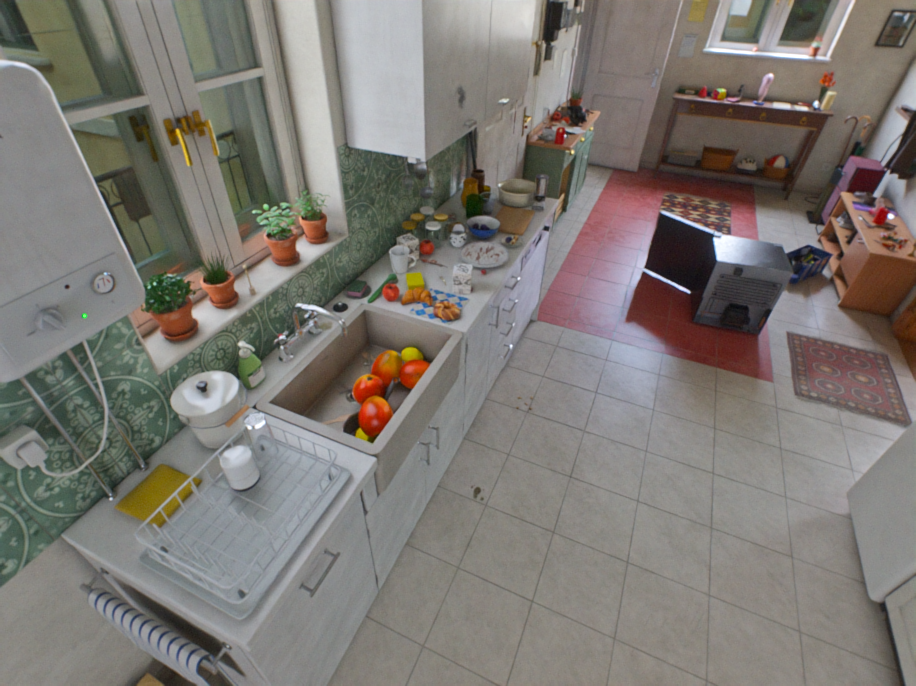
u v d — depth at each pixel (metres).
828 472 2.451
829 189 4.585
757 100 4.985
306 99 1.685
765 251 3.200
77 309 0.824
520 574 2.024
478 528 2.182
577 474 2.417
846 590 1.994
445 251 2.332
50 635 1.245
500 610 1.912
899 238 3.423
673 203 5.067
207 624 1.046
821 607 1.940
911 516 1.799
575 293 3.704
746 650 1.816
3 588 1.103
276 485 1.270
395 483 1.641
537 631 1.855
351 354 1.936
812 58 4.681
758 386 2.934
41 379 1.050
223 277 1.536
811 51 4.682
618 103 5.450
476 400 2.411
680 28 4.986
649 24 4.919
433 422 1.848
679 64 5.164
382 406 1.530
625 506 2.281
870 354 3.179
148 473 1.326
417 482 1.873
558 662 1.775
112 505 1.249
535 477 2.399
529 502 2.290
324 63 1.586
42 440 1.050
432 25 1.514
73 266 0.802
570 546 2.123
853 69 4.628
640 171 5.814
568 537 2.156
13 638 1.157
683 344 3.240
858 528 2.094
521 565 2.053
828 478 2.423
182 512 1.199
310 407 1.759
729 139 5.371
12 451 1.000
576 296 3.675
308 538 1.187
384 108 1.667
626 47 5.117
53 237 0.763
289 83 1.676
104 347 1.160
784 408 2.794
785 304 3.633
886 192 4.168
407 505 1.836
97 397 1.156
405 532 1.911
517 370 3.012
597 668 1.762
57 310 0.795
